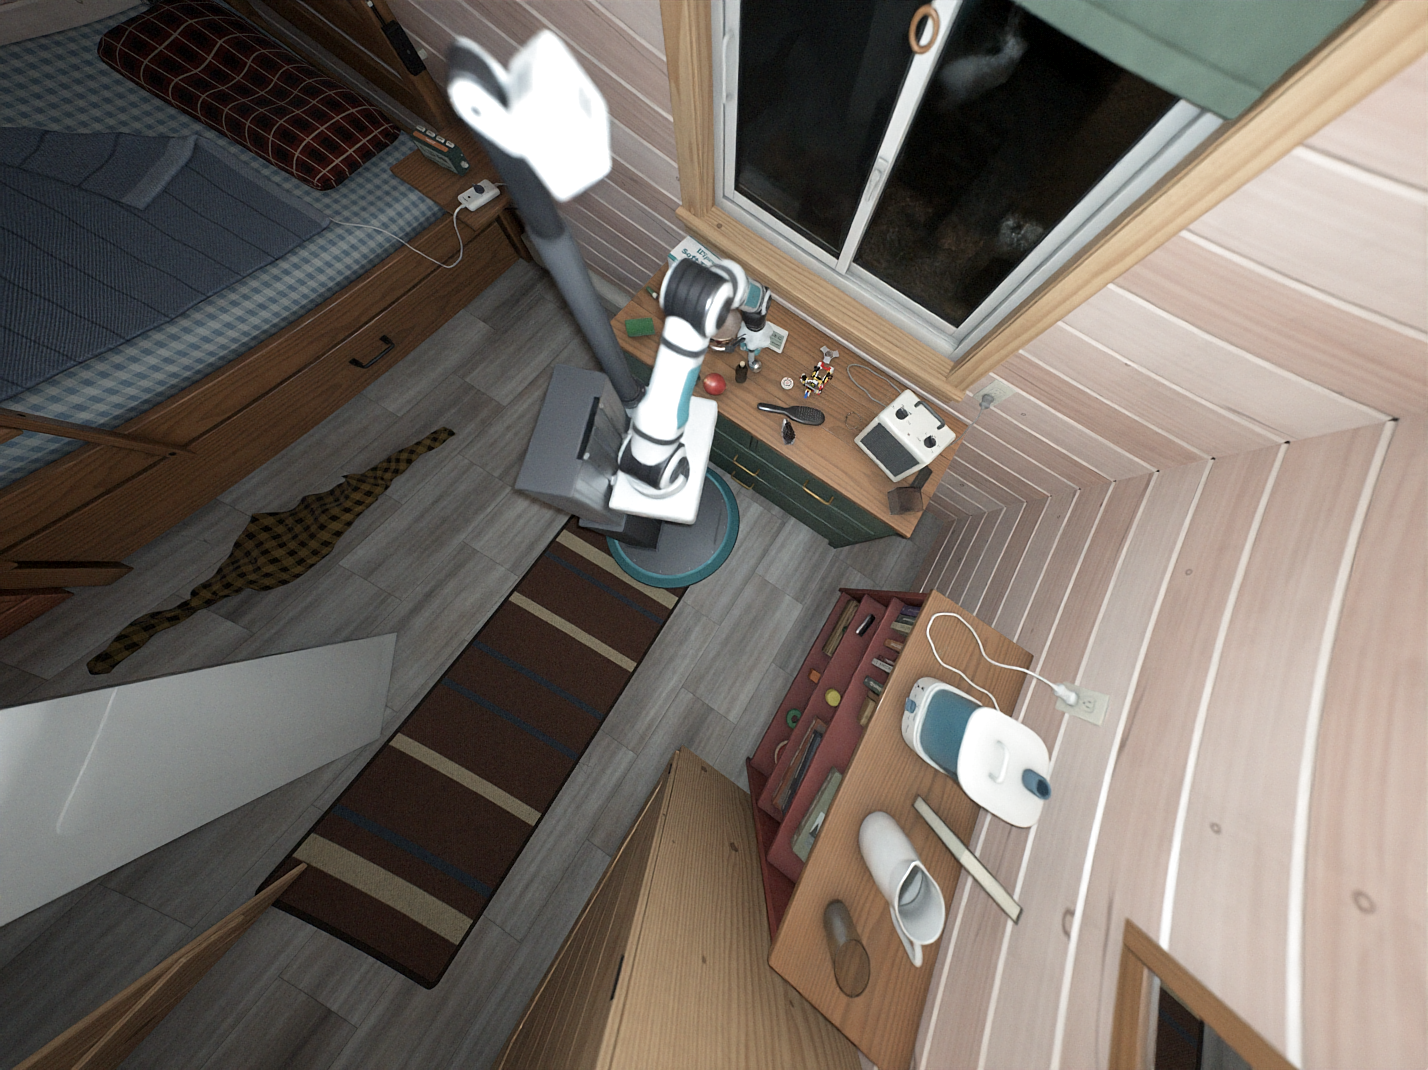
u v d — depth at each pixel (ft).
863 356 4.892
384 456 6.515
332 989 5.195
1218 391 3.172
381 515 6.310
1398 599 2.378
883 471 4.487
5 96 5.473
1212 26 2.029
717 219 4.542
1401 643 2.287
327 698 4.926
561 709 5.966
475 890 5.448
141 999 4.370
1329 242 2.368
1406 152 2.092
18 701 5.519
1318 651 2.464
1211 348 2.966
